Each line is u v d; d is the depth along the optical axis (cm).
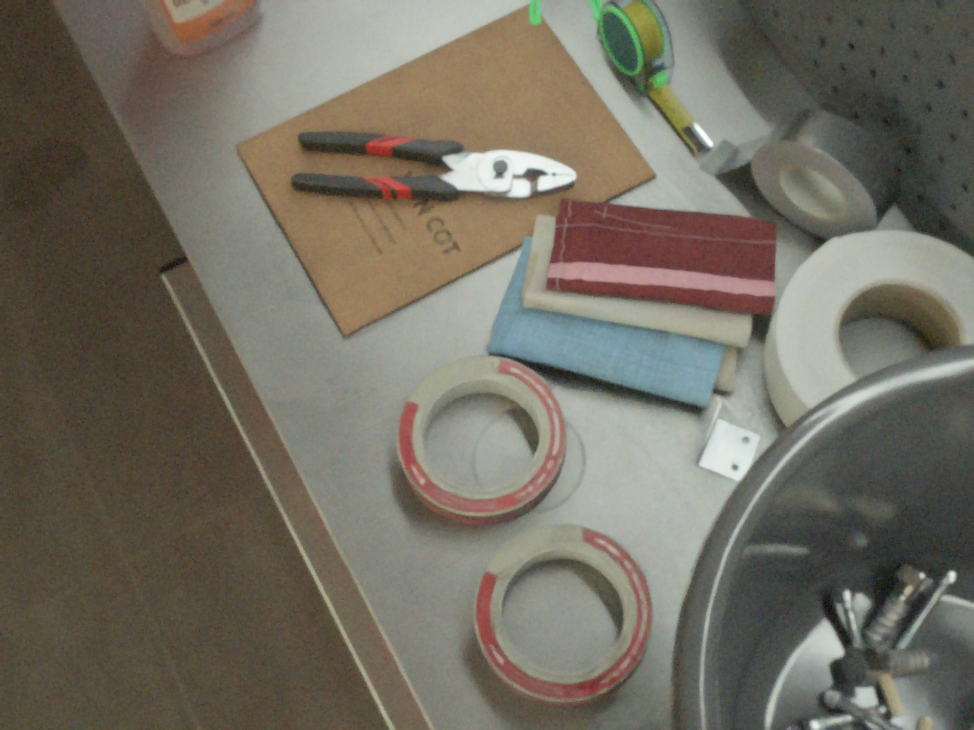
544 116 94.7
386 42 98.2
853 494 69.0
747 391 86.6
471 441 85.9
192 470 188.2
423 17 99.0
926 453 67.5
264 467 94.5
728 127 94.4
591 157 93.3
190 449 189.5
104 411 192.2
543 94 95.4
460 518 82.6
